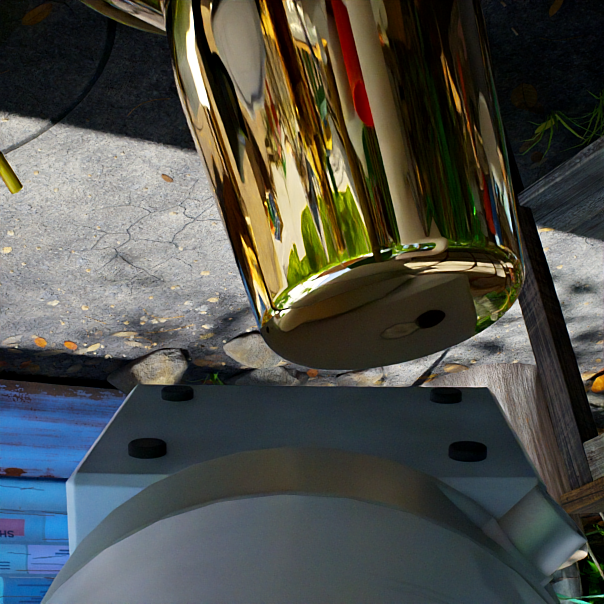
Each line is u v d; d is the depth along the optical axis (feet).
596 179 6.482
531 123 7.992
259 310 0.523
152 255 8.667
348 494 0.444
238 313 9.930
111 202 7.853
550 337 6.249
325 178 0.495
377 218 0.486
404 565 0.379
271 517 0.413
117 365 10.425
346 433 0.646
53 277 8.665
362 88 0.502
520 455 0.603
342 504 0.431
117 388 10.663
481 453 0.593
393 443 0.626
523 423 12.348
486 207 0.504
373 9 0.513
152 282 9.074
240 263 0.536
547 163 8.570
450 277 0.497
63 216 7.889
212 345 10.451
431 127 0.502
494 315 0.547
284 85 0.510
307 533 0.394
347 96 0.501
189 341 10.267
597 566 13.739
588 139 8.322
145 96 6.828
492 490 0.562
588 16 6.937
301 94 0.506
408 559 0.386
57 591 0.441
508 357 12.350
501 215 0.511
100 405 10.637
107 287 8.996
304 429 0.654
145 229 8.288
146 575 0.374
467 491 0.562
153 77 6.674
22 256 8.276
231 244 0.545
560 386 6.161
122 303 9.306
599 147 6.192
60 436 10.327
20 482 10.003
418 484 0.482
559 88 7.640
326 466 0.477
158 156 7.453
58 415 10.320
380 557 0.380
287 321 0.510
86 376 10.531
